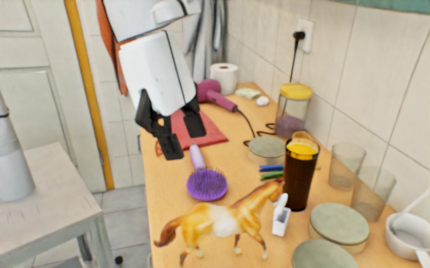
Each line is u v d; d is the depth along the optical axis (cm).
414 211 64.6
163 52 42.0
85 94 176.9
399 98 64.3
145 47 39.6
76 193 93.4
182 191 74.0
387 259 57.8
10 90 167.1
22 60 161.5
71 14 158.3
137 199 204.6
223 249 59.3
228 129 101.4
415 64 60.2
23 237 79.2
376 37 68.4
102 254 93.3
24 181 91.2
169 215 67.1
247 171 81.0
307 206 69.6
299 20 95.4
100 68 174.2
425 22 57.9
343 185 76.1
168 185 76.0
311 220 61.3
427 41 57.7
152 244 60.4
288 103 111.2
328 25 83.9
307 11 92.9
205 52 166.4
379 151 71.3
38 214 86.0
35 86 168.9
